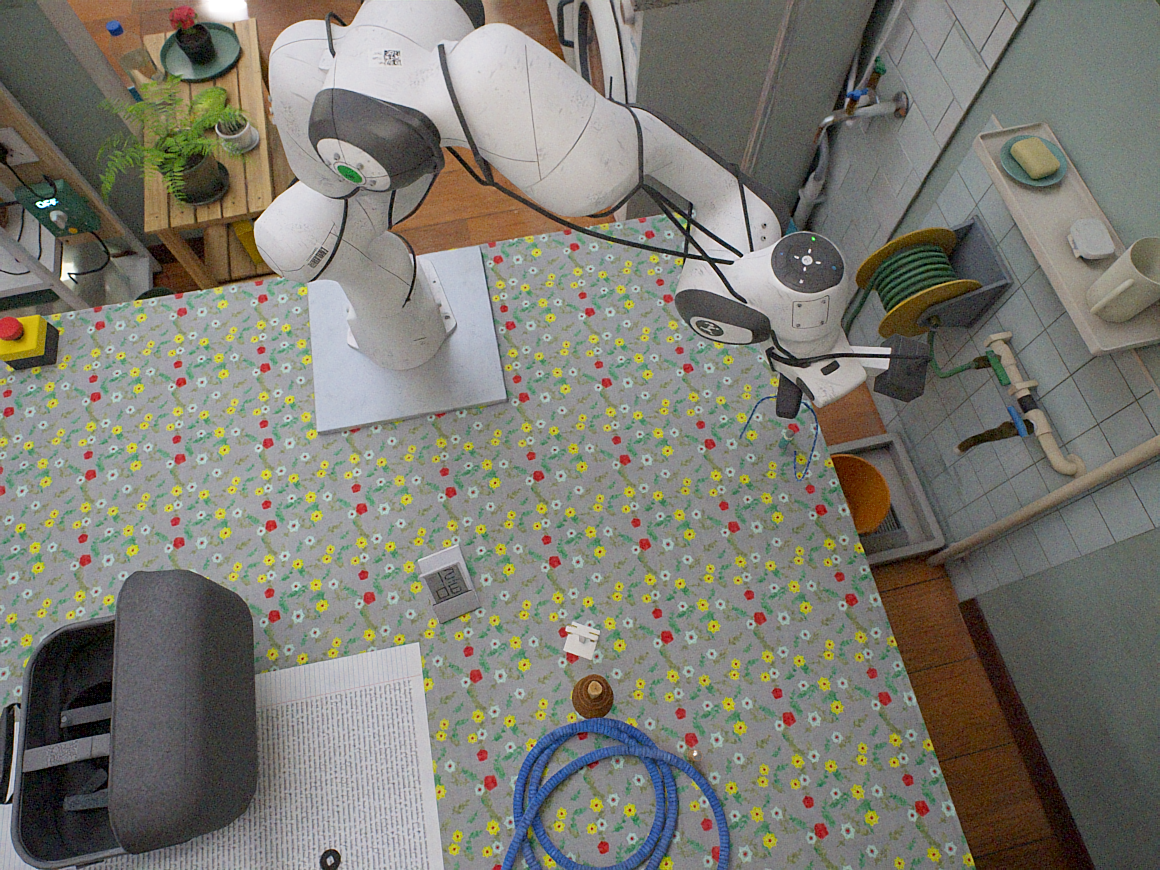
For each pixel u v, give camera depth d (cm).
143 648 79.6
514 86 60.7
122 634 79.9
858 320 210.2
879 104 165.9
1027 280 142.0
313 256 92.2
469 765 102.9
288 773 102.6
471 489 118.5
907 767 102.3
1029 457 152.1
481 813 100.5
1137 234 116.7
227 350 128.8
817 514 116.5
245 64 203.2
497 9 275.1
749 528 115.7
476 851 98.8
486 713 105.5
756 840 99.0
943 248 157.0
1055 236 121.7
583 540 115.2
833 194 206.8
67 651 104.4
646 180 196.9
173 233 188.2
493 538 115.4
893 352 86.4
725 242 75.2
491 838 99.4
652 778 101.0
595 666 107.8
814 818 100.0
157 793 74.5
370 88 61.8
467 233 235.6
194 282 229.2
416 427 122.8
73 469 120.4
